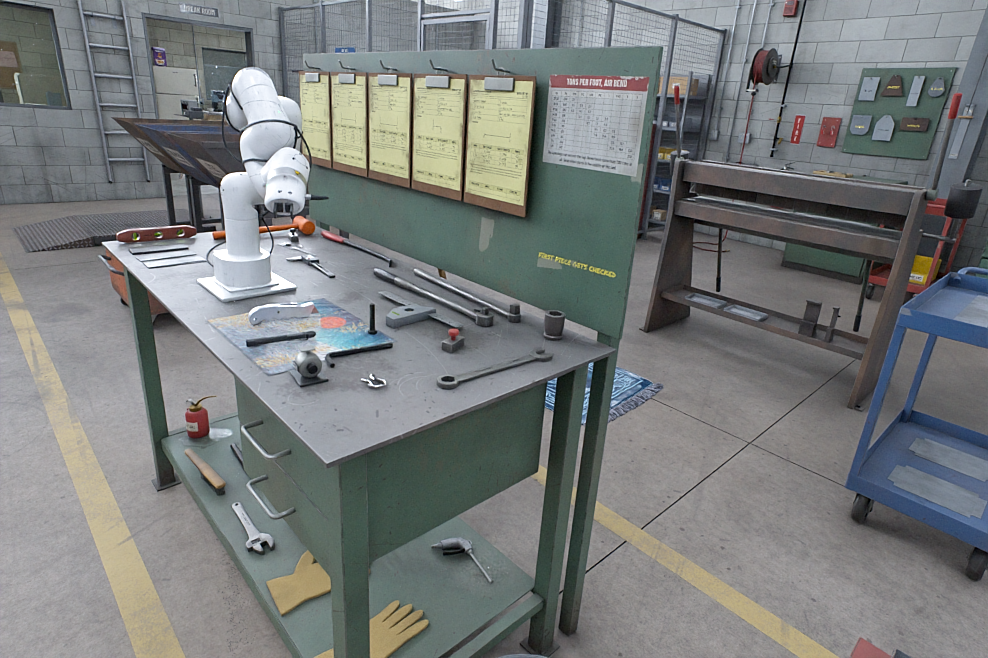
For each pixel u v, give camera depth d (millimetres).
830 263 5626
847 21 5855
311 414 938
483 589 1501
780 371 3444
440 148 1568
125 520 1923
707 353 3634
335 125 1955
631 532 2034
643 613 1706
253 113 1196
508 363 1154
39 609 1595
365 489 936
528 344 1274
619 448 2542
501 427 1228
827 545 2037
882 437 2407
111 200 6854
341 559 949
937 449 2402
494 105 1390
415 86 1599
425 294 1509
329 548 979
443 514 1177
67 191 6572
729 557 1949
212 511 1705
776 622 1708
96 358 3007
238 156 3436
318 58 2008
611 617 1685
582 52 1210
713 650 1603
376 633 1346
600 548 1950
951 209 2815
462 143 1500
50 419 2453
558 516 1397
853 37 5842
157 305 3327
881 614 1768
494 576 1545
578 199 1290
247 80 1212
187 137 3747
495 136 1407
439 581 1516
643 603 1741
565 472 1360
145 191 7098
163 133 3797
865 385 3093
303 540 1089
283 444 1069
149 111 6893
